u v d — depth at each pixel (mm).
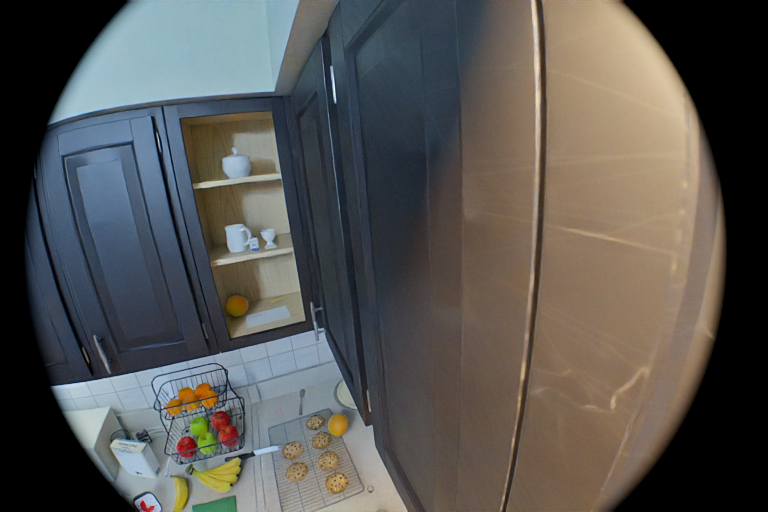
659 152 83
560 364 136
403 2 214
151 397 1189
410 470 390
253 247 983
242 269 1210
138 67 660
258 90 780
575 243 120
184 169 804
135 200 762
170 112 757
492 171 157
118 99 661
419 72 205
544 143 128
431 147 213
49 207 685
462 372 222
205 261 881
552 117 118
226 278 1195
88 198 712
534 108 125
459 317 228
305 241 977
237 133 1088
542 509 156
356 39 297
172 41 674
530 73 122
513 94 134
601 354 115
